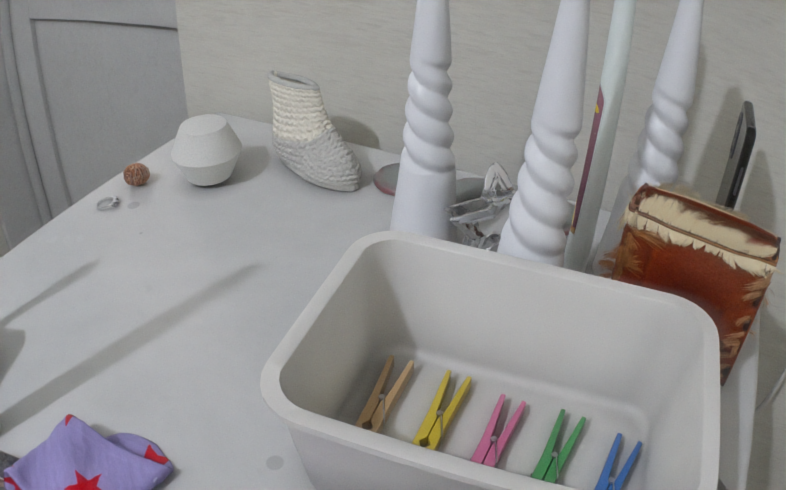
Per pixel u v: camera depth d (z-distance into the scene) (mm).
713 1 450
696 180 543
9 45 1228
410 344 414
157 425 364
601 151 420
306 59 667
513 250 386
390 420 371
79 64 1184
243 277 480
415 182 465
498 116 604
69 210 551
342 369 364
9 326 424
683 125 399
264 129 681
